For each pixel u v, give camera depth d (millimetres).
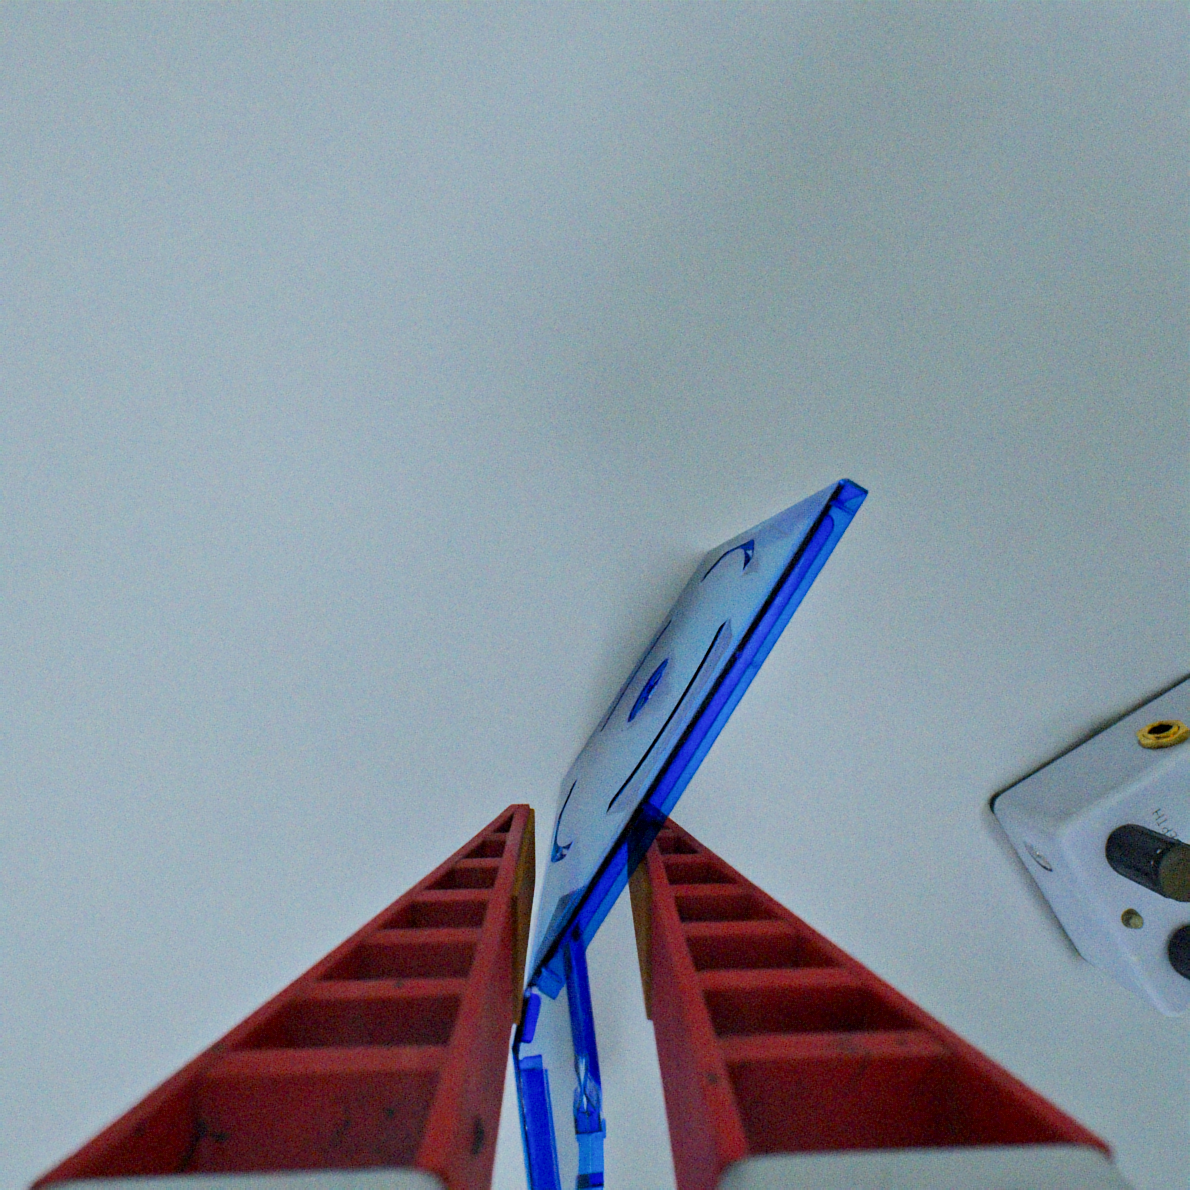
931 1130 61
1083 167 237
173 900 222
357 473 229
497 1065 77
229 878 223
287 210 233
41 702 225
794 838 225
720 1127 52
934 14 239
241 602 227
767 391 232
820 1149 61
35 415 229
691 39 238
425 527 229
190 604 227
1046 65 239
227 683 226
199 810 223
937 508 231
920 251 235
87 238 232
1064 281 235
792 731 227
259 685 226
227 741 225
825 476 231
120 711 225
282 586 227
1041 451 232
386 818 224
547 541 229
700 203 235
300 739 225
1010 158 237
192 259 232
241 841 223
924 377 233
